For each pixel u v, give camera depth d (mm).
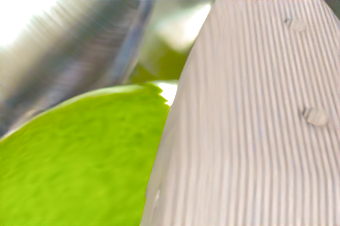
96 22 270
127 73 100
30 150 56
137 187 51
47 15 273
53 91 268
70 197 50
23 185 52
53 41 273
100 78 226
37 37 274
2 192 53
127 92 64
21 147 58
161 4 97
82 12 271
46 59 273
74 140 56
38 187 52
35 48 274
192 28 97
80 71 265
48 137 58
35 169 54
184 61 98
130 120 58
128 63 100
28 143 58
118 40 262
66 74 269
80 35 271
